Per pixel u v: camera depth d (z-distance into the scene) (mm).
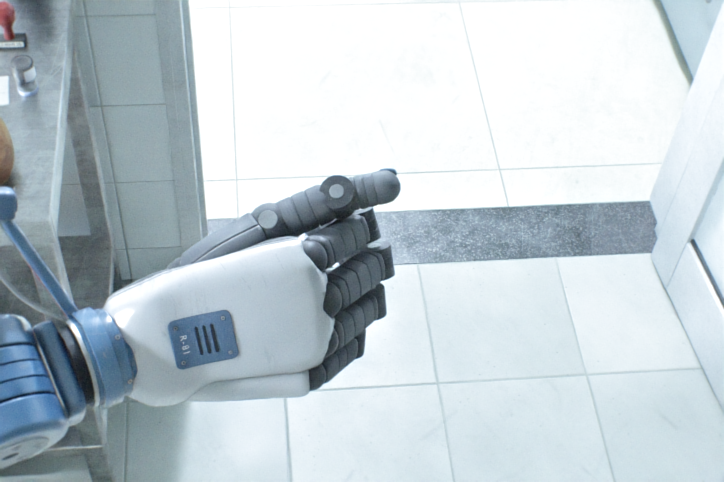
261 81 2750
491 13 2960
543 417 2195
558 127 2705
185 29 1910
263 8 2924
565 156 2645
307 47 2838
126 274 2337
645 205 2561
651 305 2382
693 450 2167
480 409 2199
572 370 2268
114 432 2125
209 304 719
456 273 2408
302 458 2112
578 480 2113
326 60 2811
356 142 2637
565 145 2668
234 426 2147
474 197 2548
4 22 1536
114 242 2179
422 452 2133
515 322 2335
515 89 2781
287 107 2698
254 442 2127
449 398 2211
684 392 2249
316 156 2602
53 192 1423
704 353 2262
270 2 2940
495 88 2779
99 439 1869
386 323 2316
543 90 2784
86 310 722
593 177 2607
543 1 3003
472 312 2346
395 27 2905
